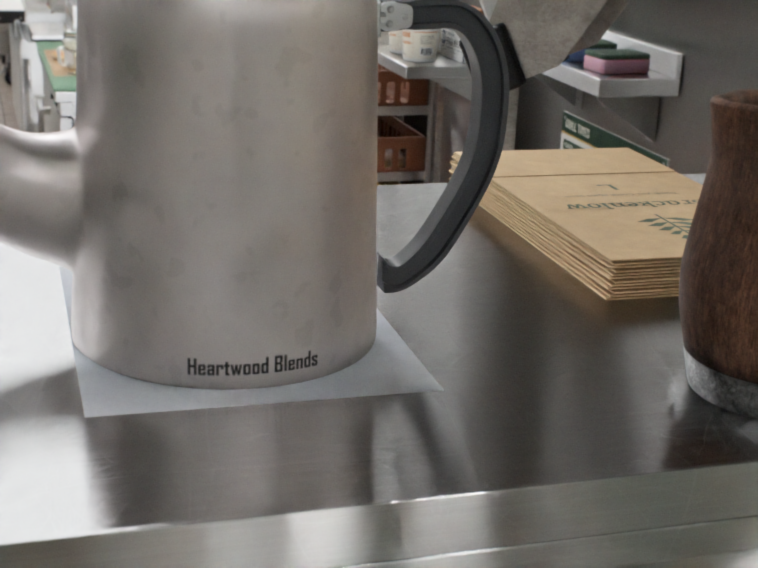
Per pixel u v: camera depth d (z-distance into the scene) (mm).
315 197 752
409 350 838
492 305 928
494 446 709
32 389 756
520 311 919
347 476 669
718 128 735
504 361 828
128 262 755
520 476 677
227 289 747
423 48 2641
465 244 1068
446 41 2727
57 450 683
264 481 660
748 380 748
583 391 787
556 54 1513
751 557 774
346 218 774
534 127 2744
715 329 751
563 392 784
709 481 631
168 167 729
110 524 612
